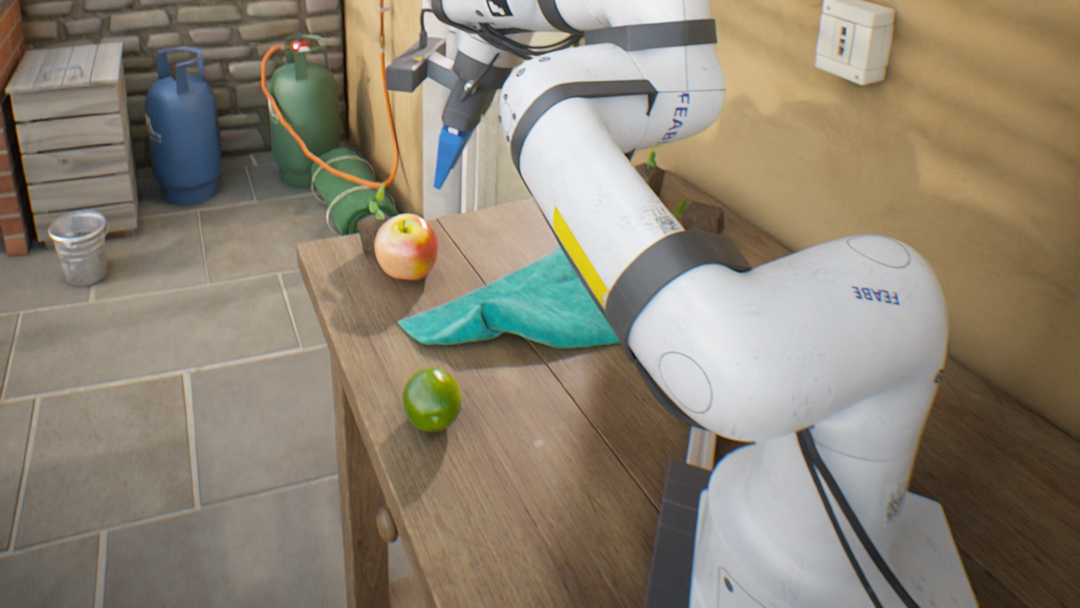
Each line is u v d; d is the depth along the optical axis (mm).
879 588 365
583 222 391
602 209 381
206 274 2216
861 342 310
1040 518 503
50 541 1295
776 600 365
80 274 2108
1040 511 507
